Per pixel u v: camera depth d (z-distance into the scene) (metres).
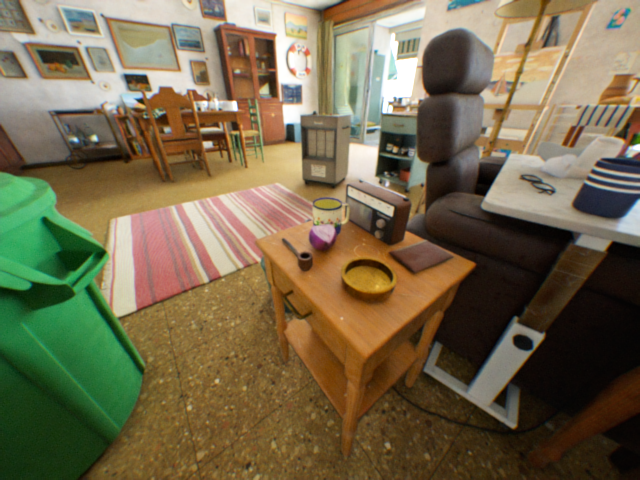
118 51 3.347
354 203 0.673
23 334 0.450
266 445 0.686
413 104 3.276
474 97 0.861
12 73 2.908
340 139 2.389
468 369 0.877
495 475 0.631
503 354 0.611
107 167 3.401
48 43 2.982
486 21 2.847
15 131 3.111
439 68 0.663
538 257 0.534
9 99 2.980
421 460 0.658
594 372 0.567
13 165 2.893
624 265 0.457
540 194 0.538
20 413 0.477
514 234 0.557
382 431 0.715
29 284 0.411
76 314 0.570
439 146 0.718
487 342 0.718
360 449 0.678
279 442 0.692
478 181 1.147
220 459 0.659
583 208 0.452
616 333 0.512
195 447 0.682
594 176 0.433
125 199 2.336
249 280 1.303
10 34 2.796
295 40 4.733
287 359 0.899
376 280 0.478
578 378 0.595
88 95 3.367
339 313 0.415
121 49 3.367
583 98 2.434
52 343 0.512
